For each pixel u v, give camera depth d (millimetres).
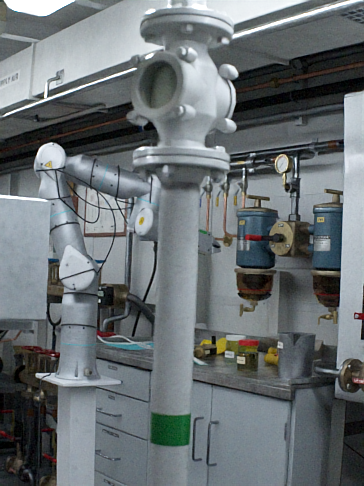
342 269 2107
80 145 4160
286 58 2158
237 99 3207
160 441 1093
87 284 2474
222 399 2312
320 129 2813
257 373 2313
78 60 2513
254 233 2682
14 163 4994
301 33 1913
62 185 2513
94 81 2287
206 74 1103
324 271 2381
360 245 2059
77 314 2532
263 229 2683
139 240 3739
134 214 2655
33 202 1442
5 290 1404
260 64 2240
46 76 2702
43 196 2504
